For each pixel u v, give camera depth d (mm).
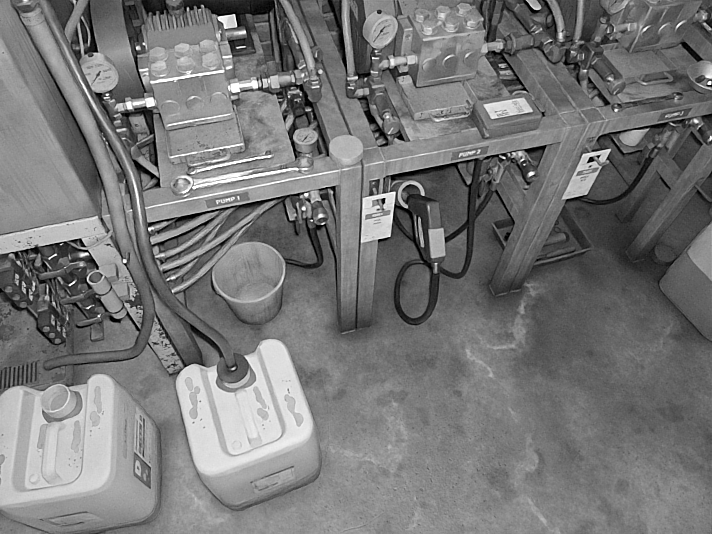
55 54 783
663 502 1448
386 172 1155
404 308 1759
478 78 1280
